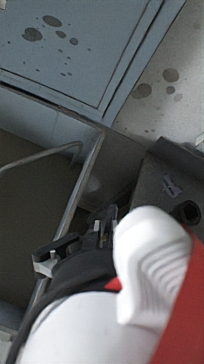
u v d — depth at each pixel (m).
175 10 0.296
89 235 0.219
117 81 0.454
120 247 0.073
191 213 0.575
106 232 0.260
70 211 0.493
